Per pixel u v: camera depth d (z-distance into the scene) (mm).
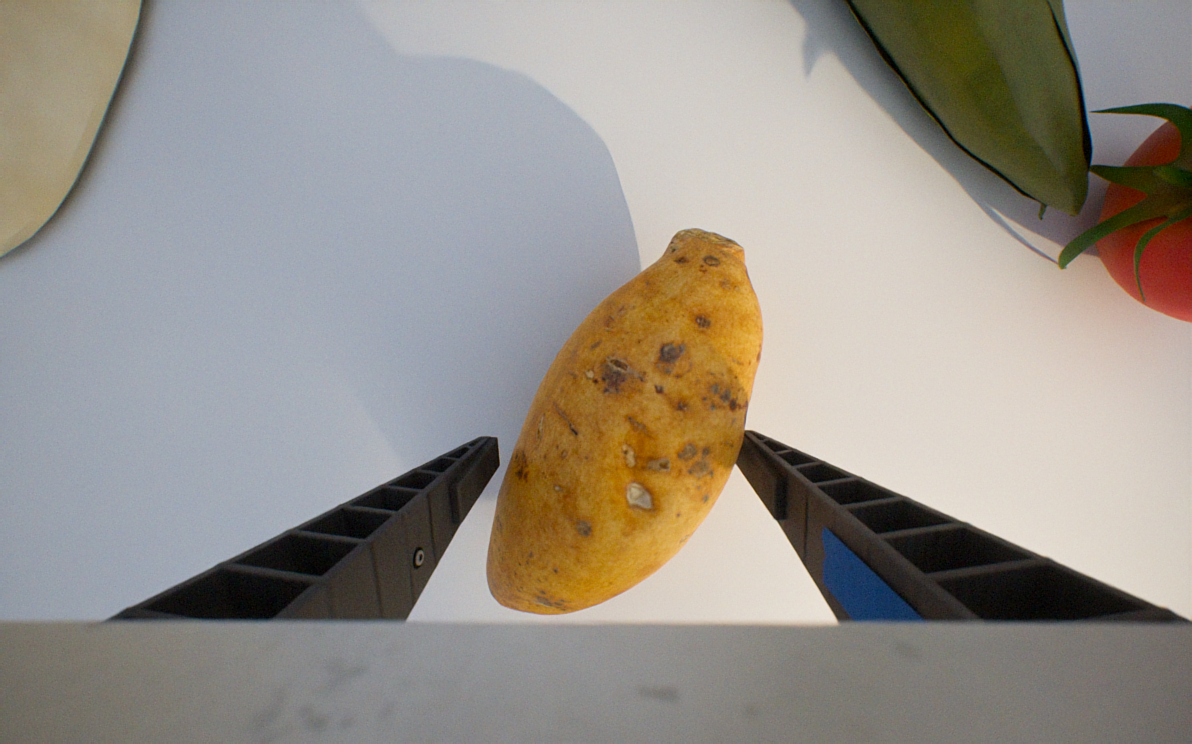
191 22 131
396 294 139
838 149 130
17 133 129
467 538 148
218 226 138
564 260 136
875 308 135
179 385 144
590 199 134
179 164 136
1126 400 136
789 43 127
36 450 149
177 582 153
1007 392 137
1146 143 113
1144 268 109
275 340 142
